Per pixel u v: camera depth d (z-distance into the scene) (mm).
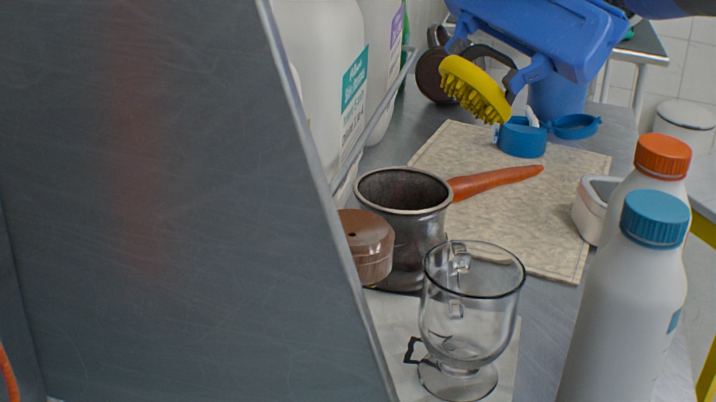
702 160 1159
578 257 794
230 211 399
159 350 461
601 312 485
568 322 698
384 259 581
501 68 3037
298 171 379
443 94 1145
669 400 603
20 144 412
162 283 434
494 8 760
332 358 431
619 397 502
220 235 408
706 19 2738
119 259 434
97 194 415
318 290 410
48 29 372
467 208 877
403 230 683
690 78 2864
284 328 428
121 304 451
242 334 438
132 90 378
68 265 447
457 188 869
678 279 470
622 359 487
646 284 464
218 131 378
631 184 572
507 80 725
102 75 378
